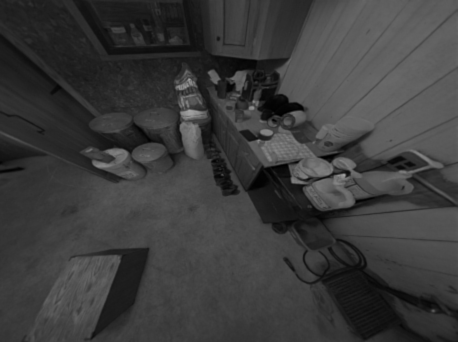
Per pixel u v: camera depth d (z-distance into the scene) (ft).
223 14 2.970
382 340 2.990
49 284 3.535
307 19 2.947
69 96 4.505
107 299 2.545
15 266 3.770
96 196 5.171
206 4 3.072
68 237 4.252
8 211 4.765
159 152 4.865
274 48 3.325
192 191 5.350
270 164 2.777
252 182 4.212
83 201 5.035
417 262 2.494
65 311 2.409
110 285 2.638
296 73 3.608
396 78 2.031
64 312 2.401
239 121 3.689
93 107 5.060
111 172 4.816
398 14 1.845
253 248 4.106
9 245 4.096
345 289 3.367
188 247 4.107
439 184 1.971
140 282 3.577
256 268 3.793
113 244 4.139
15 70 3.180
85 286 2.625
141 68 4.352
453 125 1.717
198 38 4.024
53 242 4.159
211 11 3.030
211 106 5.803
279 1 2.608
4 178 5.663
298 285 3.569
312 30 2.904
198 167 6.150
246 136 3.315
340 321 3.165
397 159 2.142
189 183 5.591
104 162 4.302
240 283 3.584
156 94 5.214
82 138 4.450
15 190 5.304
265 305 3.323
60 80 4.098
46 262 3.835
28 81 3.384
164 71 4.584
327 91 3.016
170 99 5.535
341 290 3.362
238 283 3.583
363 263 3.545
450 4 1.500
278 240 4.254
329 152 3.026
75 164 3.920
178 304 3.320
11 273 3.671
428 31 1.672
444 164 1.875
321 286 3.551
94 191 5.309
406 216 2.431
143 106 5.526
